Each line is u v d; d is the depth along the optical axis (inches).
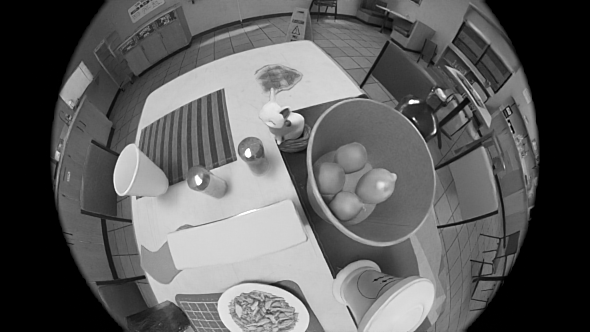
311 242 9.16
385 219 7.29
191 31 76.17
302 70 16.12
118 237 24.76
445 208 37.14
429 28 62.54
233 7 75.18
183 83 15.32
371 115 7.80
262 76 15.40
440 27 56.70
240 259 4.63
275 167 11.24
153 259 6.88
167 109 13.45
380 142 9.10
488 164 9.71
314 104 13.89
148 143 11.36
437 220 35.47
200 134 11.97
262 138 12.17
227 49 69.88
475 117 65.35
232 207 9.86
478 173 11.87
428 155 5.91
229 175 10.80
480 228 29.98
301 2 90.09
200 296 6.43
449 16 38.20
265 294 6.95
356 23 106.91
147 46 50.39
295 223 5.35
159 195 8.83
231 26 90.39
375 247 8.89
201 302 6.17
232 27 88.83
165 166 10.53
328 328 5.93
